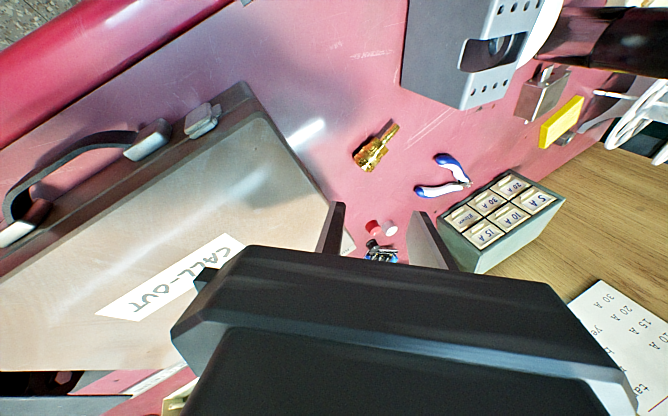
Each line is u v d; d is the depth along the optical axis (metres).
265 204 0.146
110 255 0.122
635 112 0.368
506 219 0.388
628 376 0.341
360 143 0.240
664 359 0.338
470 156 0.352
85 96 0.130
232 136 0.110
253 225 0.153
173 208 0.120
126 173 0.129
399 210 0.363
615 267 0.420
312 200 0.162
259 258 0.062
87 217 0.111
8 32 0.569
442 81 0.167
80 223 0.109
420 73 0.184
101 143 0.121
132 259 0.129
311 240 0.192
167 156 0.119
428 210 0.407
